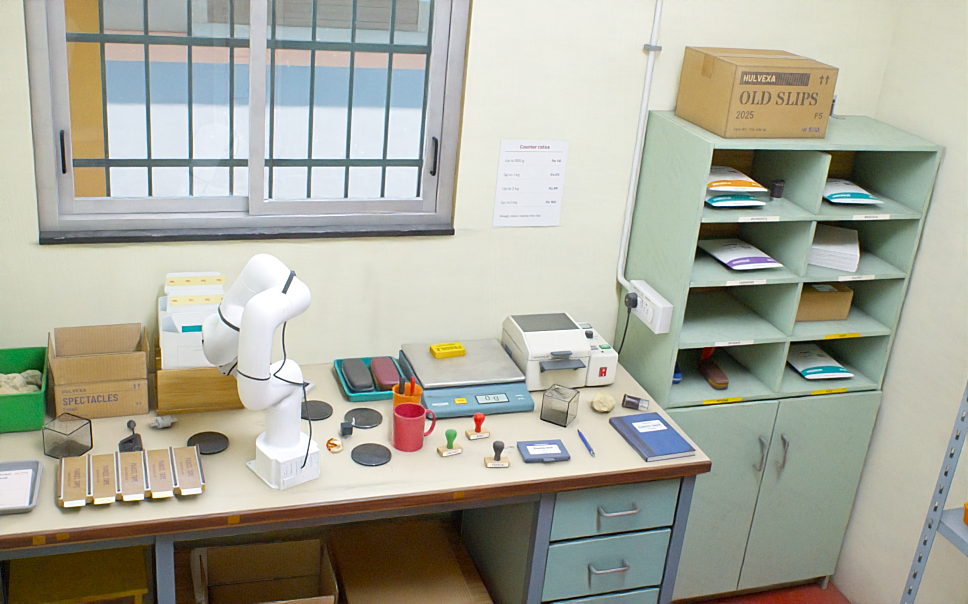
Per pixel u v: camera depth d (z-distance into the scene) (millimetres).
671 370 2999
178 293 2633
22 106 2499
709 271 2993
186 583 2935
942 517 2517
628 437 2763
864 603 3478
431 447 2646
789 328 3089
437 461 2588
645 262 3108
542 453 2642
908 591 2614
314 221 2891
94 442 2509
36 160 2587
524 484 2537
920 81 3140
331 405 2793
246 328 2215
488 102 2891
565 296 3222
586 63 2942
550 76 2922
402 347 3010
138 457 2424
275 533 3212
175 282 2746
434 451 2630
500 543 2994
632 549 2790
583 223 3142
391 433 2690
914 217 3077
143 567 2713
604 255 3211
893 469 3322
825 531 3460
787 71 2795
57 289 2699
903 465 3278
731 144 2768
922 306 3173
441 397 2814
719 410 3095
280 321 2237
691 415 3066
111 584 2638
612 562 2784
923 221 3095
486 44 2824
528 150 2983
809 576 3522
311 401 2786
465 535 3309
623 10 2916
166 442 2542
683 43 3017
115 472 2359
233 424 2652
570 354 2939
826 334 3143
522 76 2894
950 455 2482
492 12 2795
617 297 3288
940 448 3123
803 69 2813
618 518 2729
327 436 2645
